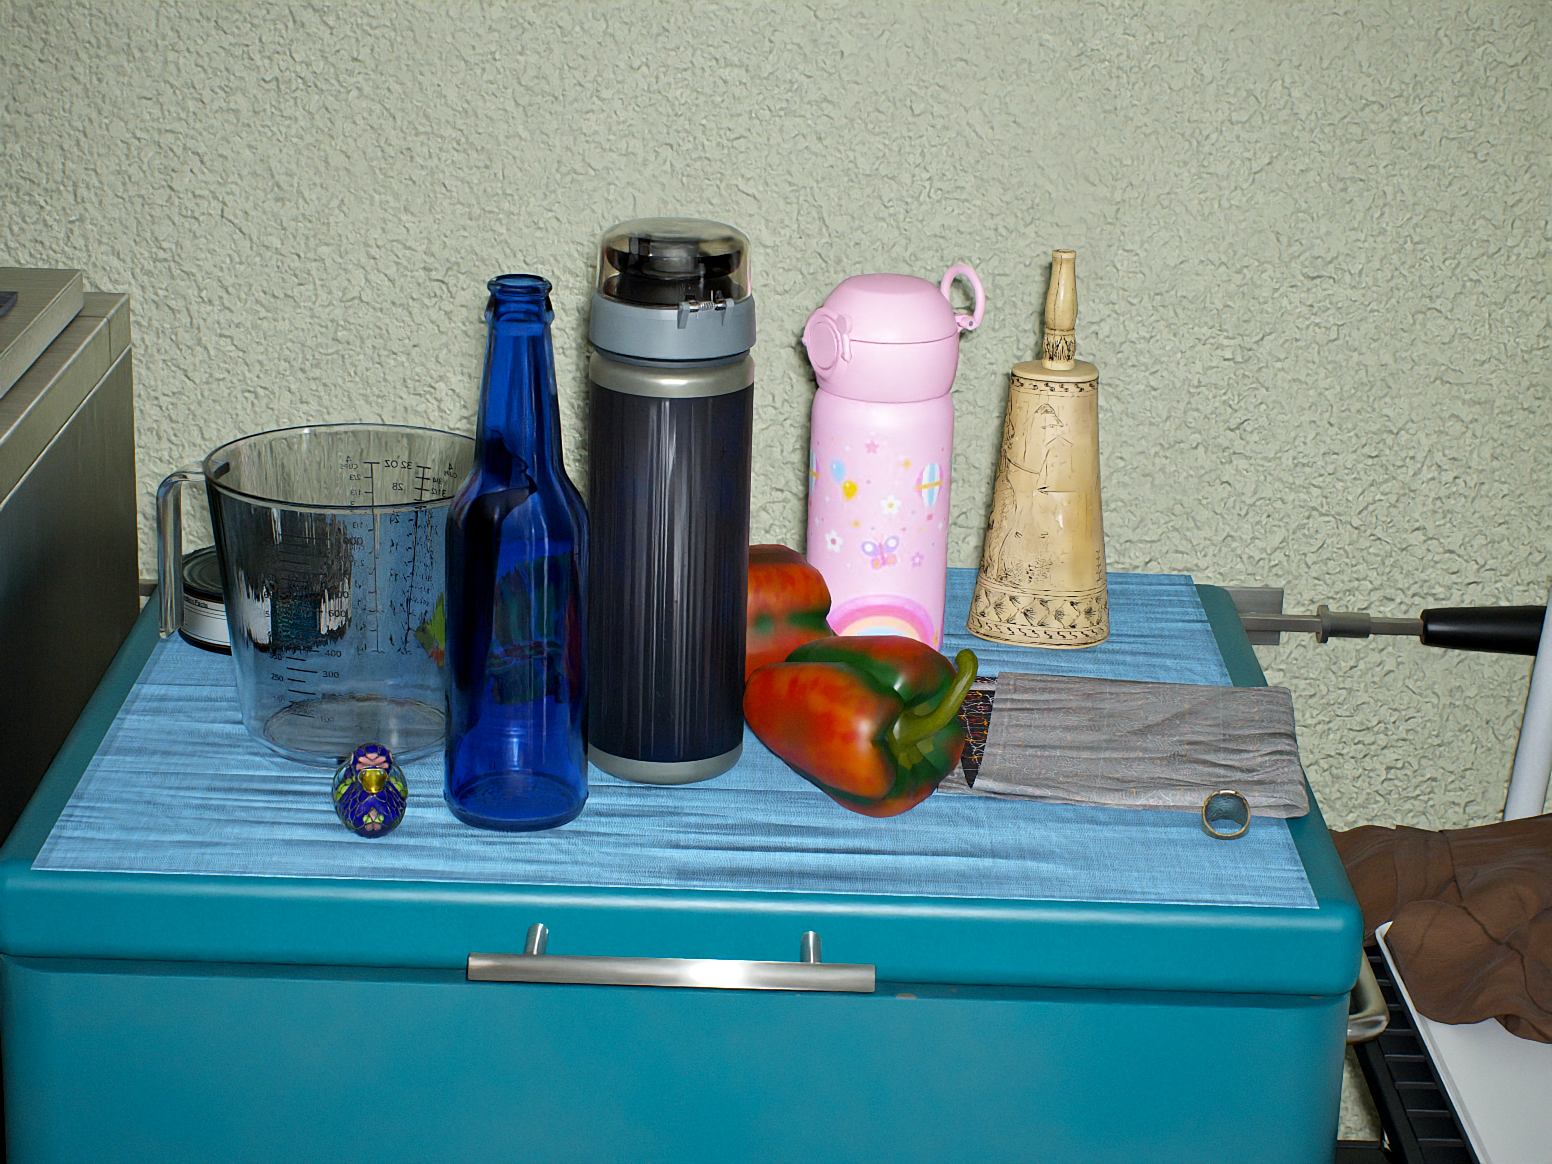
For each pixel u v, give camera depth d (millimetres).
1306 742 2221
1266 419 2150
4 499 1546
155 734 1439
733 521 1369
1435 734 2219
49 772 1400
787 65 2078
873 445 1509
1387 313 2127
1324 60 2076
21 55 2077
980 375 2141
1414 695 2210
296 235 2114
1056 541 1574
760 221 2110
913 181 2101
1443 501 2167
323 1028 1317
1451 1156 1451
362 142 2095
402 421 2153
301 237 2114
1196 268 2118
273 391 2147
